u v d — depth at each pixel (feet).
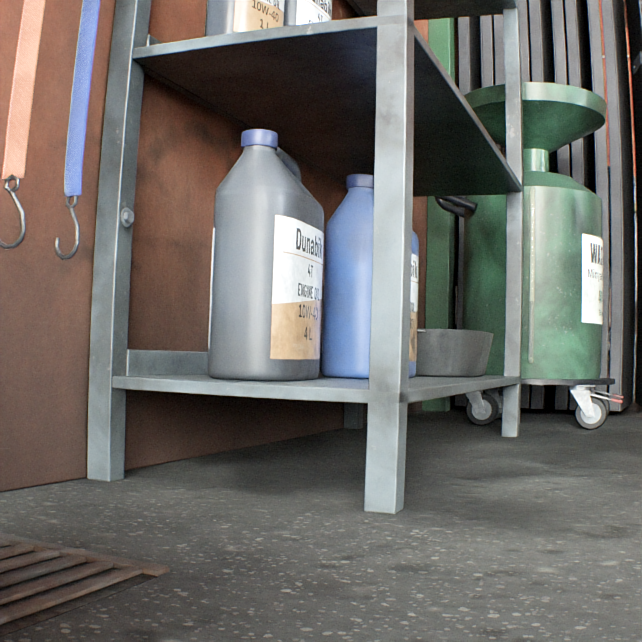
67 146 2.668
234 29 3.064
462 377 4.630
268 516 2.514
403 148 2.658
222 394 2.841
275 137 3.194
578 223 6.030
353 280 3.809
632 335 8.641
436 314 7.794
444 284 7.782
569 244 5.996
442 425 6.161
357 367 3.781
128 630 1.379
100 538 2.079
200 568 1.849
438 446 4.682
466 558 2.018
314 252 3.361
